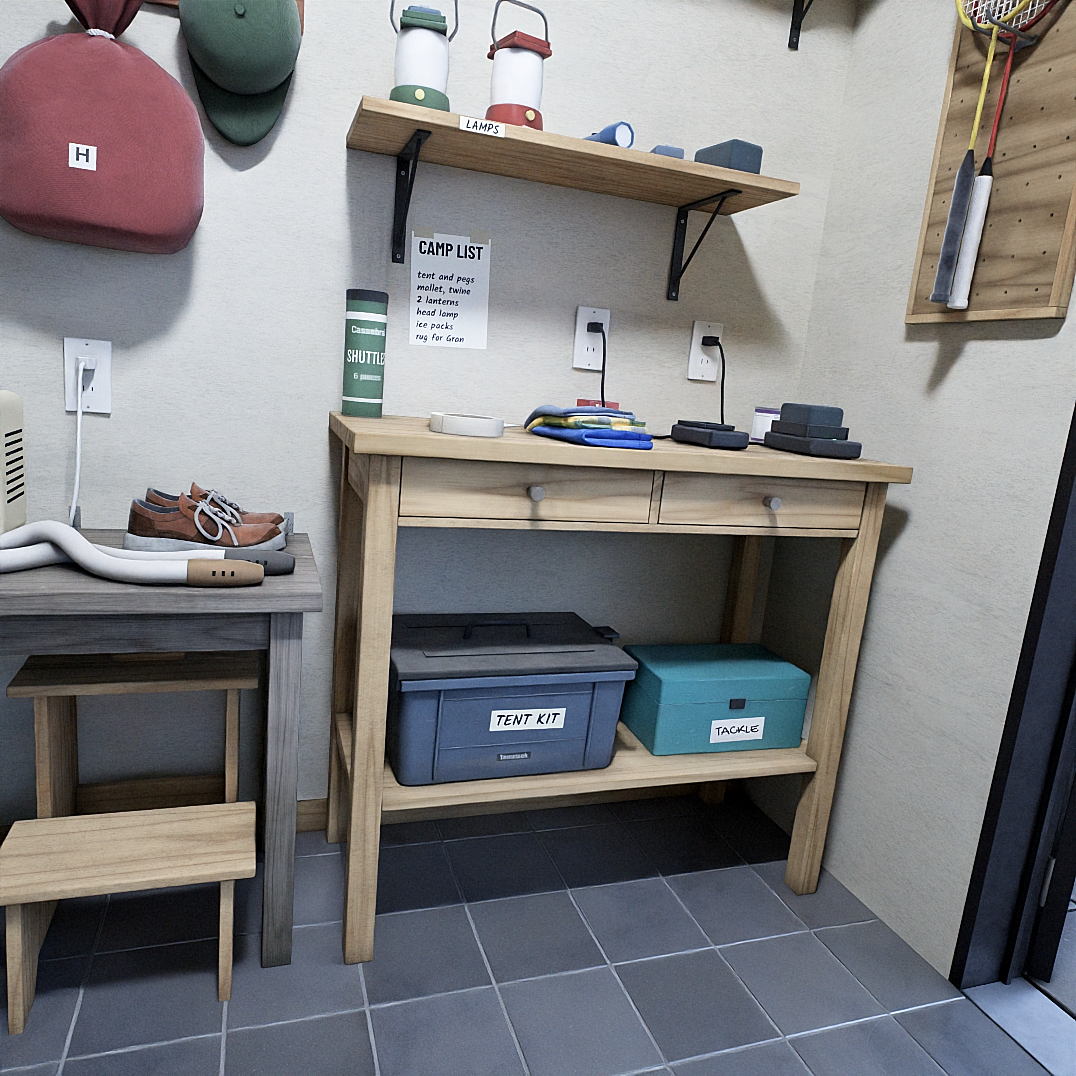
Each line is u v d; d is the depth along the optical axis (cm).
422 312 147.7
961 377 136.3
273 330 140.4
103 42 115.1
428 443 110.9
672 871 160.1
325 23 132.8
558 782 134.5
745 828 178.6
